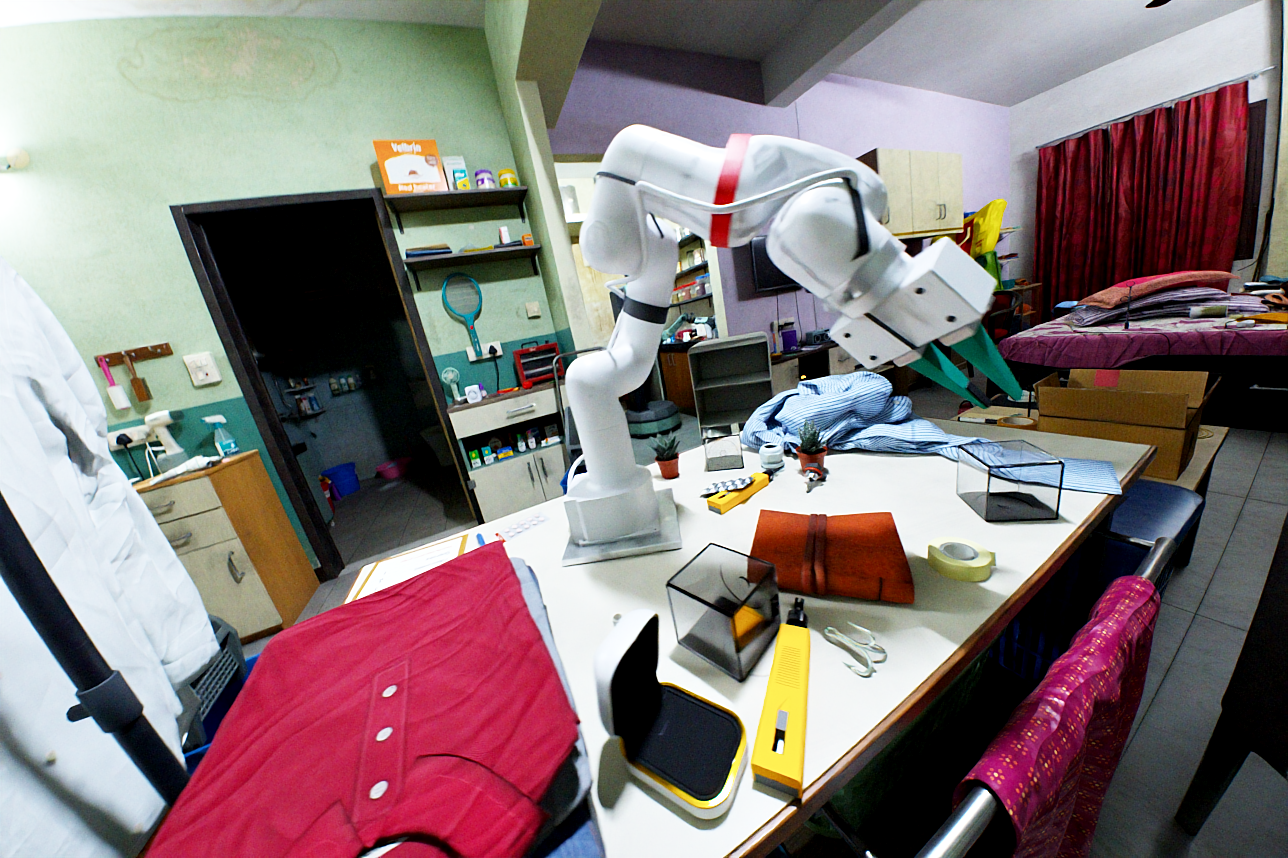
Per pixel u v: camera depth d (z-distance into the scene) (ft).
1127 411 2.724
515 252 6.895
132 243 5.041
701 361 9.093
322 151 5.856
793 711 0.865
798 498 1.940
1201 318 6.468
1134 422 2.719
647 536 1.799
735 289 9.717
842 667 1.009
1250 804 1.780
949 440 2.052
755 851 0.688
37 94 4.317
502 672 0.871
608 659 0.801
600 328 15.152
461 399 6.675
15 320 1.165
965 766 2.052
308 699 0.929
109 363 5.082
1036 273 14.716
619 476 1.824
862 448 2.312
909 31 8.729
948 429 2.376
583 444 1.830
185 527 4.713
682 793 0.756
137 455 5.397
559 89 6.169
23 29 4.115
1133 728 2.344
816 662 1.041
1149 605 1.246
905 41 9.108
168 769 1.050
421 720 0.824
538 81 5.865
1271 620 1.411
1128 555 1.969
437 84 6.379
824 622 1.167
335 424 13.136
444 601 1.230
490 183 6.427
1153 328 6.512
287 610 5.560
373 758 0.757
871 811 1.910
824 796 0.765
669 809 0.774
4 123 4.211
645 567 1.635
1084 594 1.946
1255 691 1.467
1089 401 2.902
